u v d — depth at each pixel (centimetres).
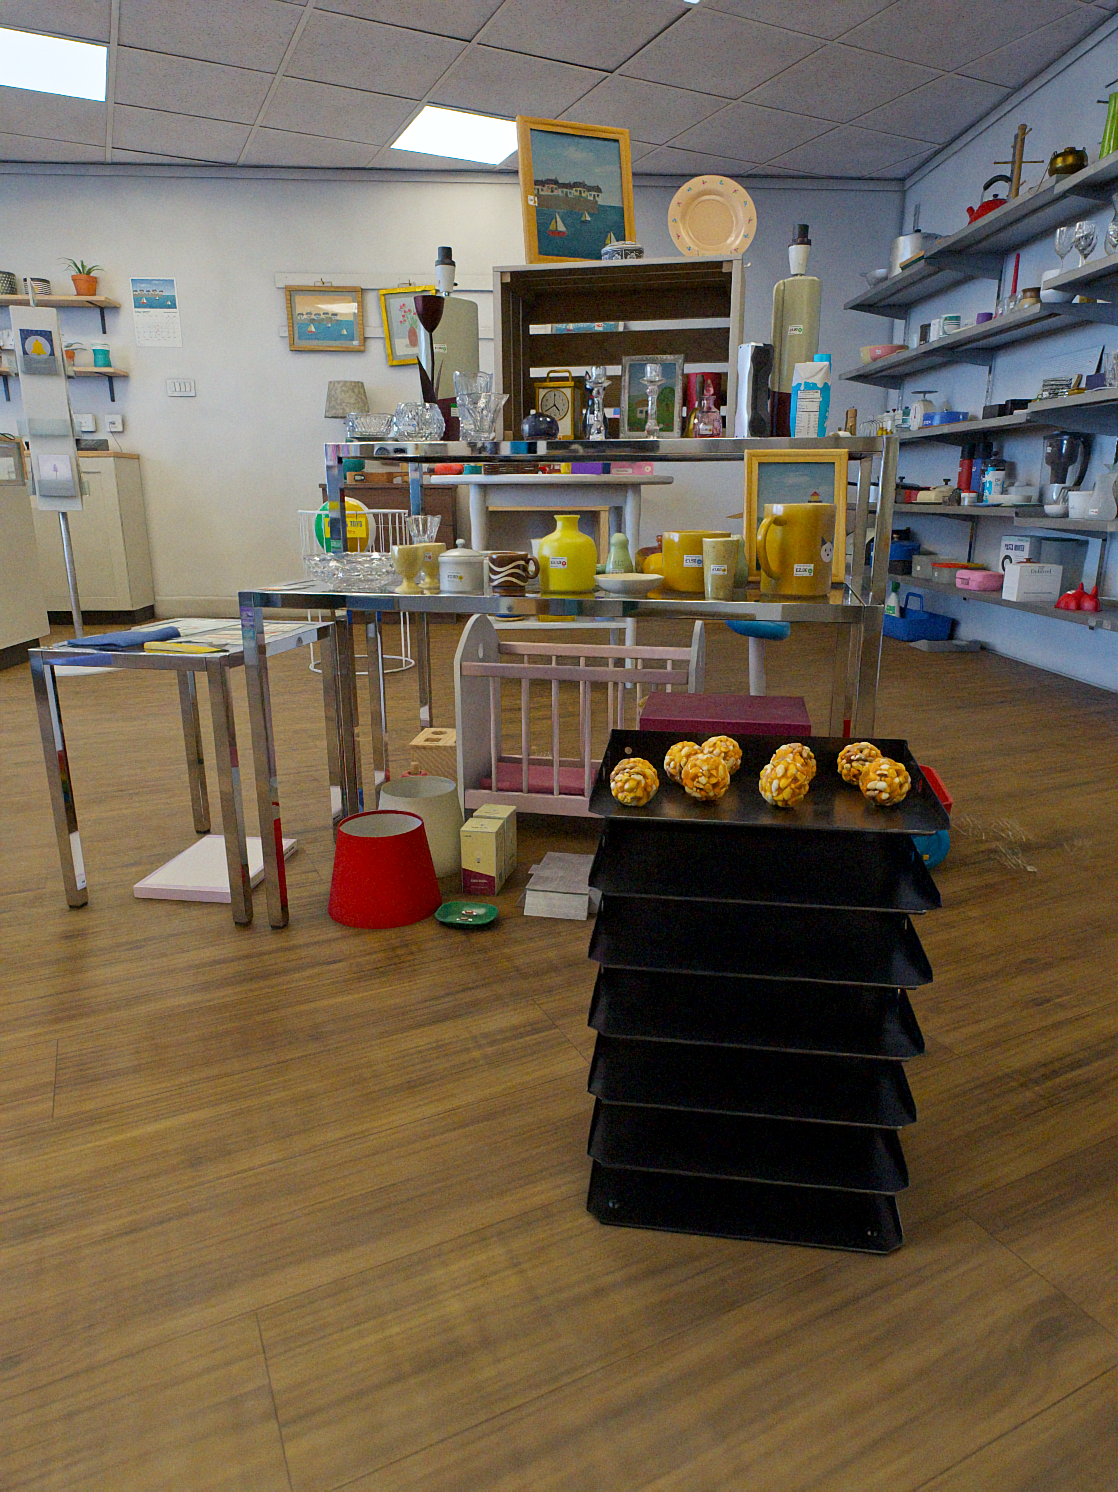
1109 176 296.7
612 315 192.5
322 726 286.3
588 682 182.2
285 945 147.6
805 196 501.3
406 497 490.7
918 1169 98.6
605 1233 90.1
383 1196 94.9
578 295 192.9
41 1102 109.6
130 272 491.0
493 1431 71.1
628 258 172.1
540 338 196.6
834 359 524.2
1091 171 286.3
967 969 140.1
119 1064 116.8
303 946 147.3
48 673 150.3
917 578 420.2
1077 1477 67.8
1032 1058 118.0
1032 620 387.7
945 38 345.1
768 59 362.5
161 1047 120.4
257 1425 71.6
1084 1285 84.2
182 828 199.2
